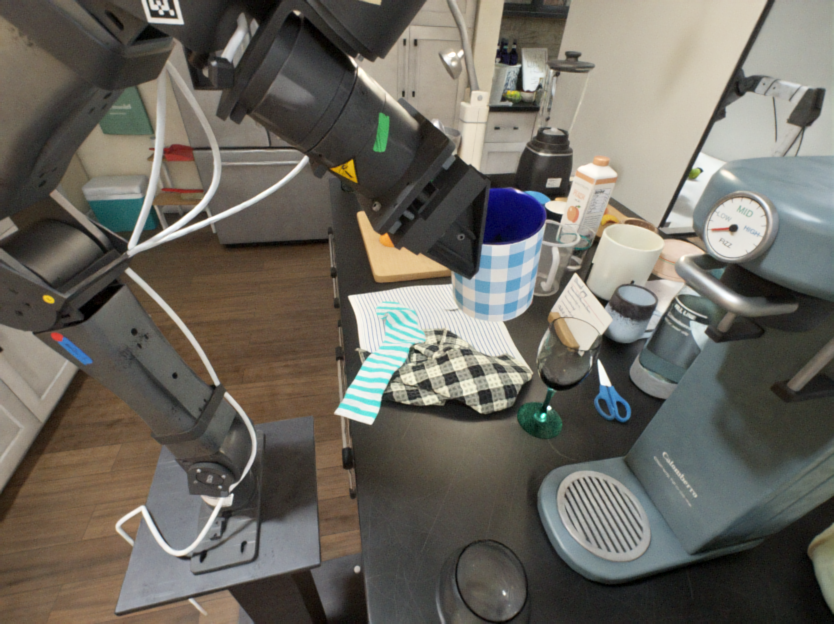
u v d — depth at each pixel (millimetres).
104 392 1762
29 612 1136
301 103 207
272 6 195
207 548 481
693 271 257
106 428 1619
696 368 421
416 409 634
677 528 467
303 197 2597
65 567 1227
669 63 1495
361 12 182
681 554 456
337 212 1206
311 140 225
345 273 940
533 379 697
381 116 230
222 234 2648
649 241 814
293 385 1839
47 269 283
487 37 2312
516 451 582
